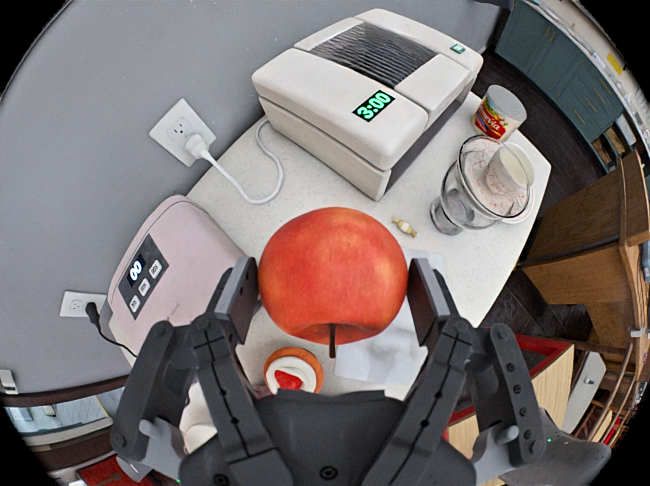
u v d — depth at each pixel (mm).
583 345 476
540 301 909
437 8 429
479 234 312
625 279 253
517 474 191
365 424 50
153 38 138
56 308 210
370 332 103
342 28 251
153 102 214
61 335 233
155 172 301
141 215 328
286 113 282
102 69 112
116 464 686
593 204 473
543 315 891
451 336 70
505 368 55
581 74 472
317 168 355
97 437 649
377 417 52
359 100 219
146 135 242
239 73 290
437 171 335
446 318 80
